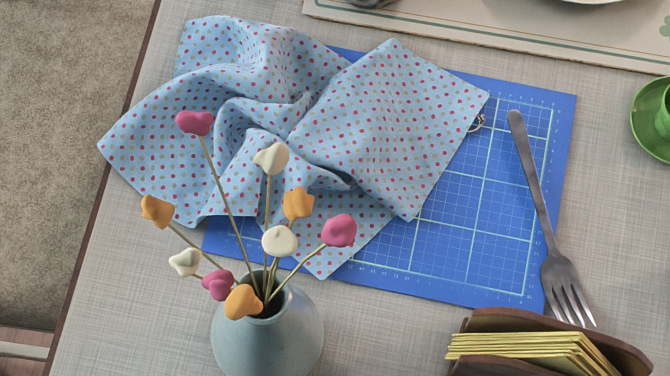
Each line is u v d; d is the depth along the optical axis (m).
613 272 0.996
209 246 0.991
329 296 0.982
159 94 1.000
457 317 0.979
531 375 0.870
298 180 0.968
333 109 0.998
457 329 0.975
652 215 1.015
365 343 0.969
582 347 0.855
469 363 0.895
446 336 0.973
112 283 0.980
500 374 0.896
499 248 0.998
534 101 1.045
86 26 1.369
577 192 1.020
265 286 0.804
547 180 1.020
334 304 0.980
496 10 1.074
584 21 1.073
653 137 1.037
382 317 0.977
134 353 0.961
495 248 0.998
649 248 1.004
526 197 1.014
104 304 0.974
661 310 0.986
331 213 1.003
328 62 1.040
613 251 1.002
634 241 1.006
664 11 1.079
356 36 1.066
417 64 1.053
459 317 0.979
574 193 1.020
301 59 1.042
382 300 0.982
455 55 1.062
